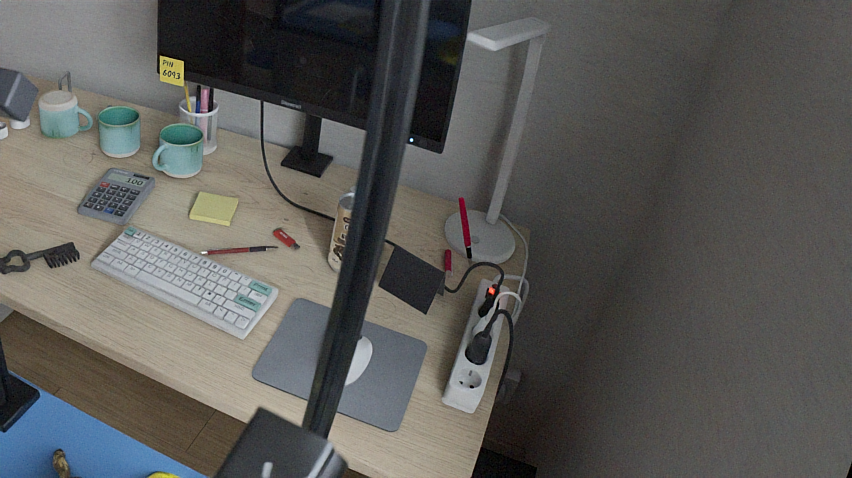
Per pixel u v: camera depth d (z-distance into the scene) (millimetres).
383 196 341
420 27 285
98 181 1368
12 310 2077
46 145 1493
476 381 857
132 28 1559
